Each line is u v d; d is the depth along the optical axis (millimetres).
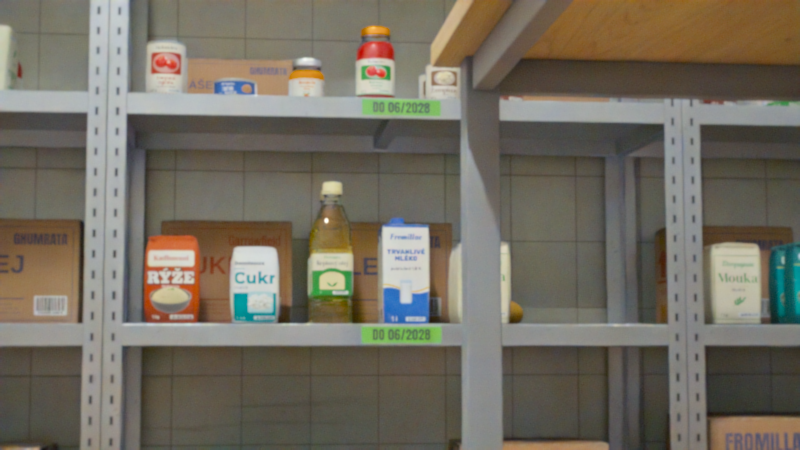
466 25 1394
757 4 1311
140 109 2511
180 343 2477
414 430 2970
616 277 3036
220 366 2936
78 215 2934
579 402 3017
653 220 3077
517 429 2995
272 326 2499
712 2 1304
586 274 3047
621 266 3031
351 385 2964
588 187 3067
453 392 2987
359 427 2957
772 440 2658
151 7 2996
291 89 2705
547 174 3060
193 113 2521
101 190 2485
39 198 2928
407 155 3028
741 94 1573
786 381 3075
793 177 3124
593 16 1357
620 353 3020
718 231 2901
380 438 2960
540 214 3049
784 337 2606
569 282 3041
